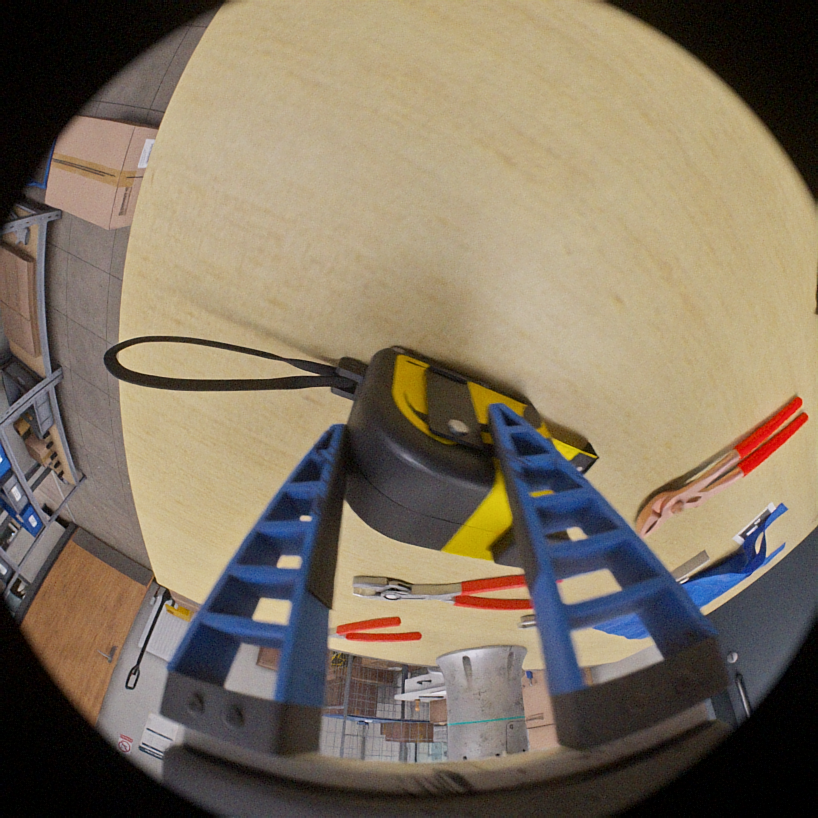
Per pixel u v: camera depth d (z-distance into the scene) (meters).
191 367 0.154
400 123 0.094
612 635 0.451
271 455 0.188
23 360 0.902
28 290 0.677
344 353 0.151
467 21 0.065
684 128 0.078
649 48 0.057
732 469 0.200
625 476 0.197
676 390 0.157
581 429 0.174
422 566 0.258
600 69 0.071
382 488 0.101
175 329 0.141
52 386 1.031
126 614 1.844
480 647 0.409
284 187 0.107
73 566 1.762
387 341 0.147
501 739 0.293
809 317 0.116
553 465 0.087
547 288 0.131
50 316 0.907
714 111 0.067
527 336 0.144
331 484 0.093
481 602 0.290
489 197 0.110
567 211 0.111
